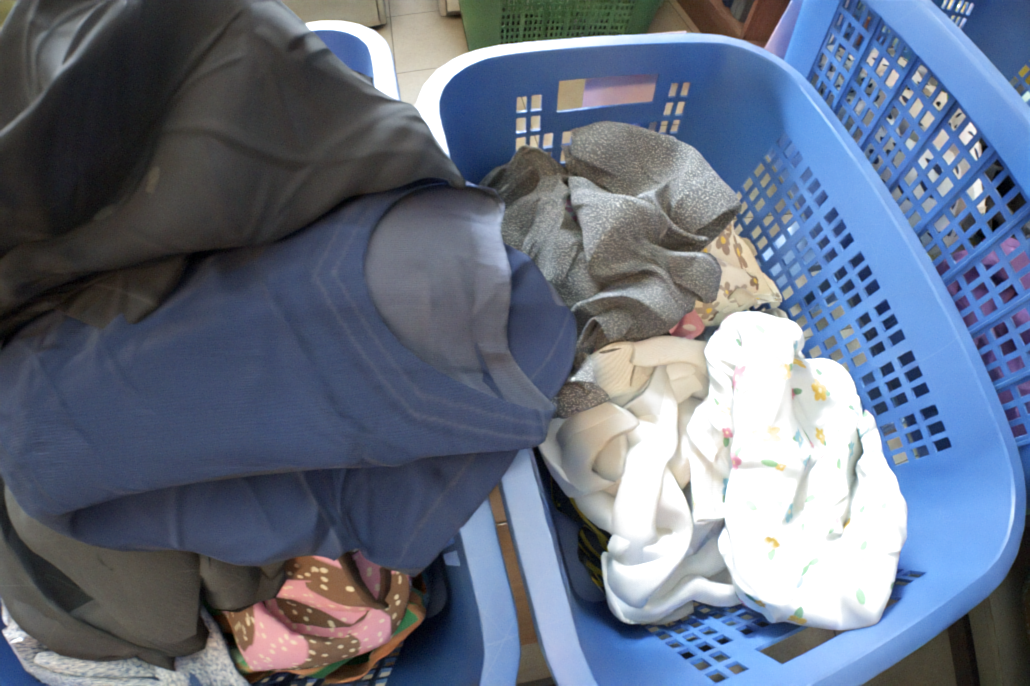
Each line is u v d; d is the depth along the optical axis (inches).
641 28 41.20
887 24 11.23
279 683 12.72
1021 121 7.71
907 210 14.02
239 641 9.94
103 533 6.97
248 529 7.61
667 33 16.10
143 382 6.53
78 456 5.97
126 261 6.39
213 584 8.87
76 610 8.42
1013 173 8.36
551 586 8.96
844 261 15.17
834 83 14.76
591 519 14.97
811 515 11.54
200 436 6.70
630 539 13.86
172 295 7.46
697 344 15.44
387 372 8.22
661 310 13.85
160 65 6.12
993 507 9.96
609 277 14.82
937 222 13.07
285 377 7.66
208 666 9.90
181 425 6.60
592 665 8.83
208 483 7.59
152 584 8.13
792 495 11.38
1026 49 15.18
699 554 14.37
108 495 6.17
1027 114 7.57
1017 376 10.09
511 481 9.77
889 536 9.93
